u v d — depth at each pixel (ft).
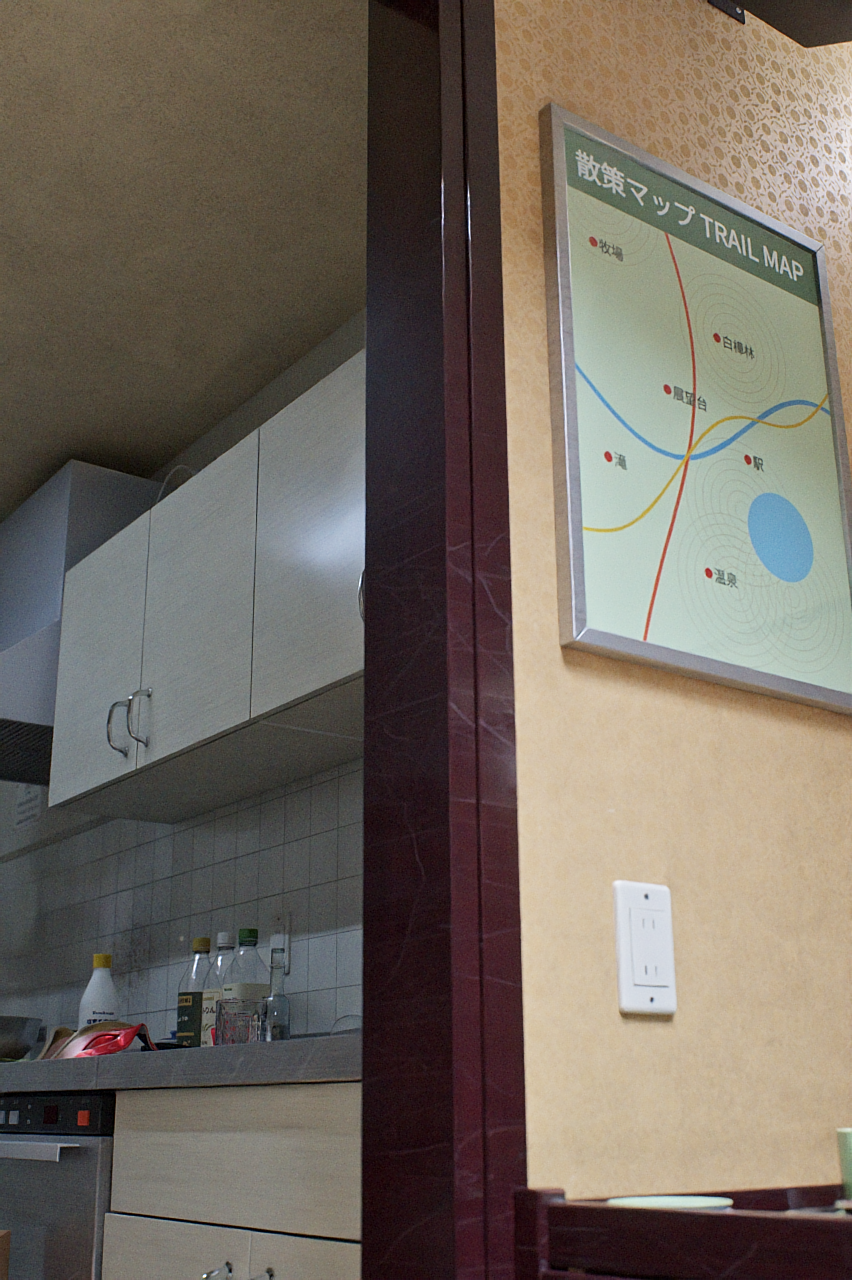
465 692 4.148
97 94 7.751
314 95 7.778
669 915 4.403
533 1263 3.660
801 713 5.096
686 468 4.989
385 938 4.145
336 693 7.482
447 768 4.048
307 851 9.166
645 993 4.259
